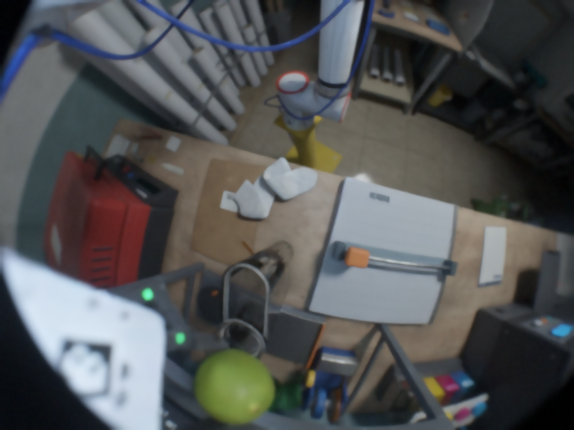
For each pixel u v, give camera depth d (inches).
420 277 11.98
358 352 10.36
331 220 15.03
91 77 12.67
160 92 23.18
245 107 58.53
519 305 7.69
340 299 11.87
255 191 15.05
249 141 55.88
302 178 15.91
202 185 16.43
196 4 28.68
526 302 7.68
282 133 56.31
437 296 11.11
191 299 11.28
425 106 53.56
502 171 48.68
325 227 14.84
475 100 42.34
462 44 25.25
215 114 44.24
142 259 9.98
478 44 31.08
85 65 10.42
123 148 19.07
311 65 67.44
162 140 18.83
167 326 2.15
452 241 12.54
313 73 65.54
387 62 52.38
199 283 12.94
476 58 28.02
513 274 10.75
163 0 19.17
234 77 56.93
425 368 7.87
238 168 16.73
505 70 27.09
